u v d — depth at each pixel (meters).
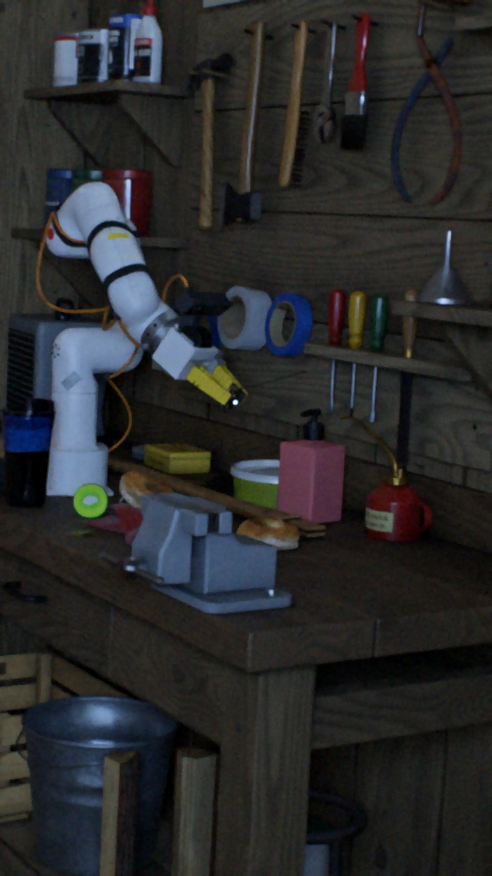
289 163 2.765
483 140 2.399
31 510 2.562
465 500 2.440
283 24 2.856
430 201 2.512
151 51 3.117
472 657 2.408
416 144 2.538
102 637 2.315
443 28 2.472
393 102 2.586
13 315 3.396
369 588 2.131
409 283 2.563
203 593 1.987
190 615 1.989
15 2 3.461
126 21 3.177
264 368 2.943
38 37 3.500
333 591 2.103
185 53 3.203
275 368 2.911
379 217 2.629
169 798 3.198
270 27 2.893
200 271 3.134
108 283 2.518
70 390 2.713
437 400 2.511
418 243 2.541
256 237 2.954
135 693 2.274
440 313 2.150
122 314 2.527
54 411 2.582
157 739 2.779
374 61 2.627
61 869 2.812
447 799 2.551
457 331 2.224
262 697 1.954
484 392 2.413
